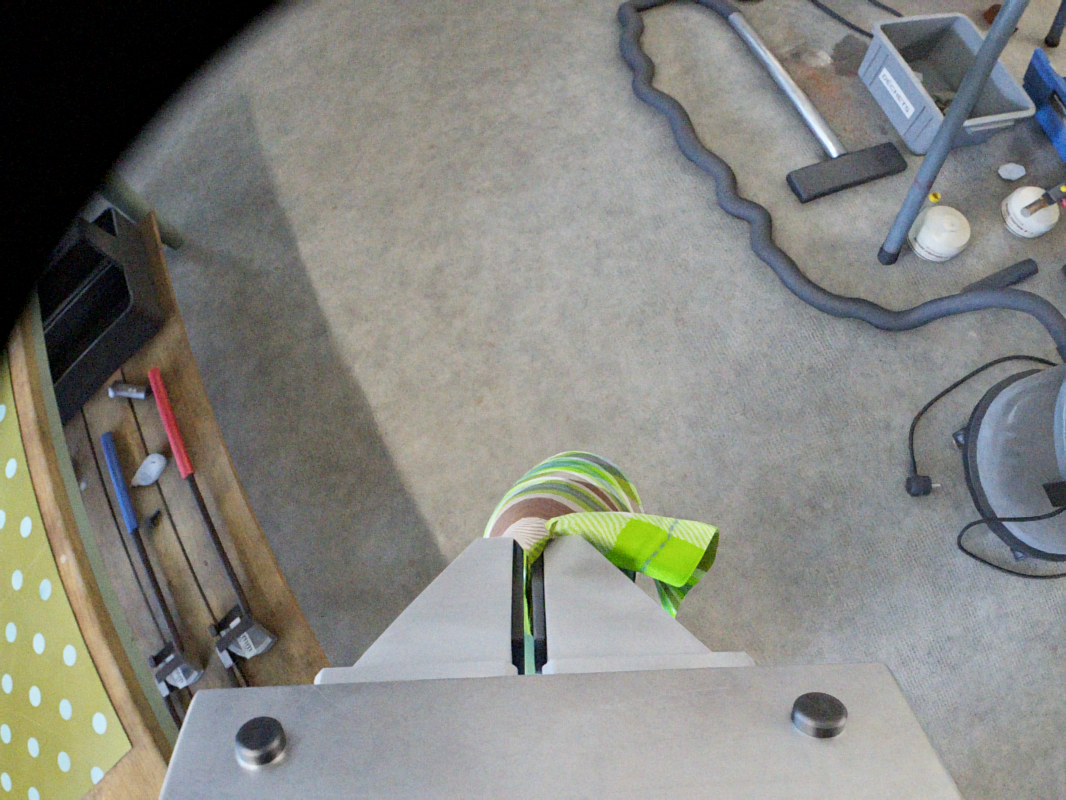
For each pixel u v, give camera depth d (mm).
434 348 1149
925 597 1431
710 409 1289
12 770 384
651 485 1282
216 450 915
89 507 847
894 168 1275
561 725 80
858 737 87
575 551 134
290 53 914
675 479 1291
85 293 689
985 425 1315
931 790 83
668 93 1171
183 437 892
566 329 1206
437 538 1200
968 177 1343
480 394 1184
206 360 1020
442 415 1172
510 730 78
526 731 78
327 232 1049
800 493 1348
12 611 372
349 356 1108
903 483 1393
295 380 1085
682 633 119
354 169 1036
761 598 1355
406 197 1081
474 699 80
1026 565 1476
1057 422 1073
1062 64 1357
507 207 1138
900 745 88
